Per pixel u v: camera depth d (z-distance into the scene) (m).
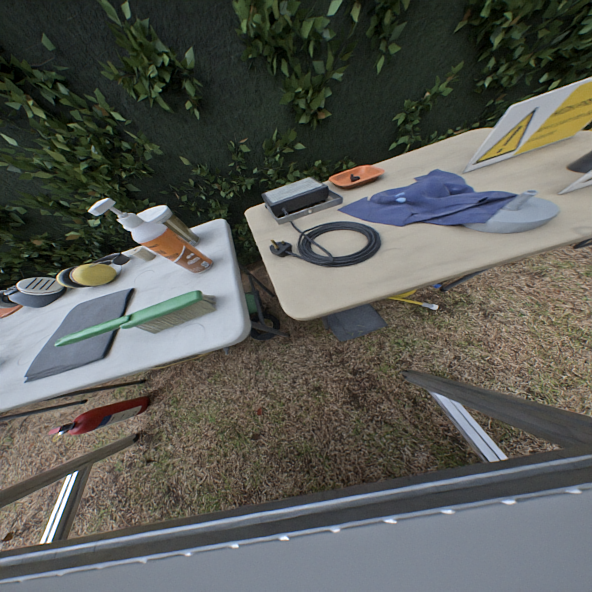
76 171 0.541
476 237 0.268
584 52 0.626
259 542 0.154
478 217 0.262
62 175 0.565
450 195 0.319
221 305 0.315
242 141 0.603
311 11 0.424
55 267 0.865
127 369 0.276
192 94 0.456
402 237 0.308
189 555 0.154
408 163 0.487
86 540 0.220
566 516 0.115
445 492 0.165
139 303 0.384
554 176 0.309
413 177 0.431
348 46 0.481
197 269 0.379
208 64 0.468
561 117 0.319
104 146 0.508
